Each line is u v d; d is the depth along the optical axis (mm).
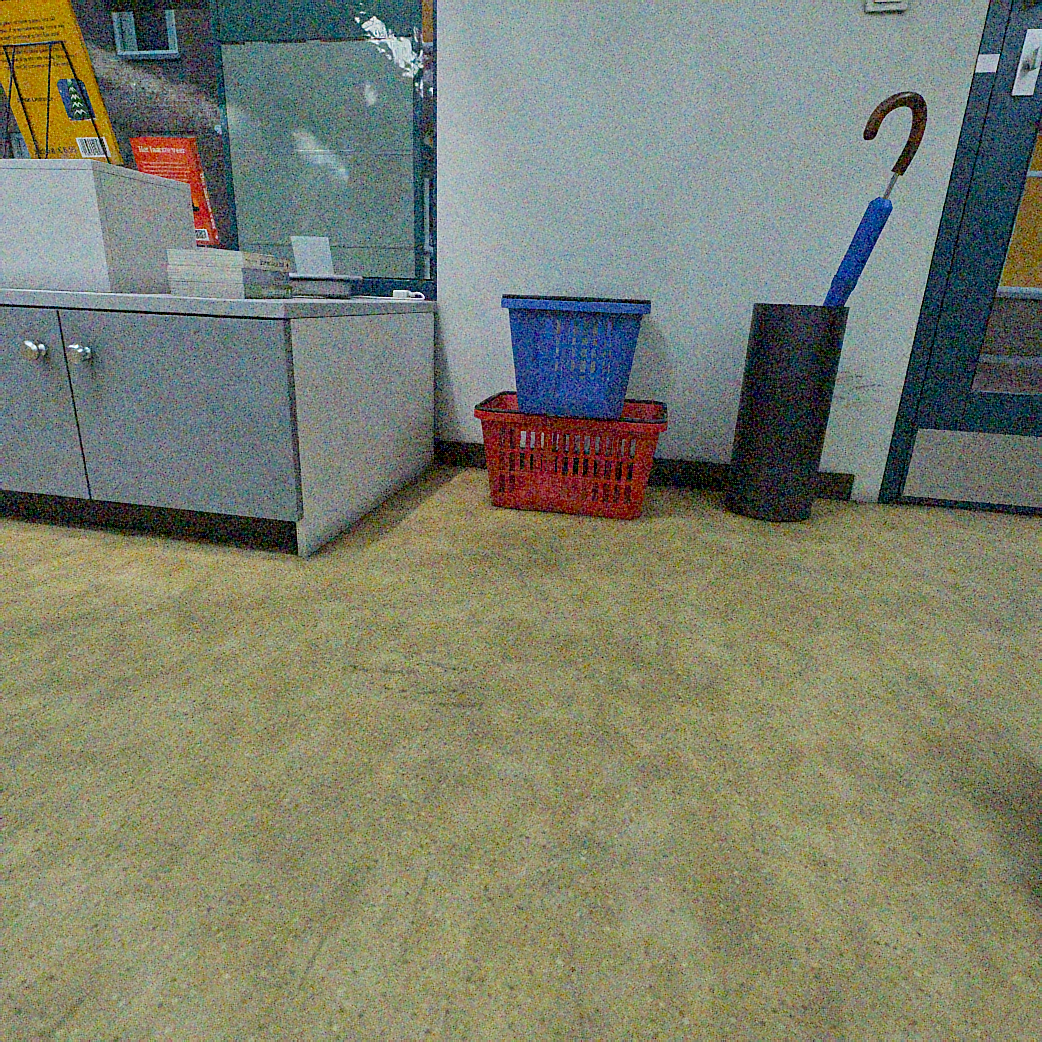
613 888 560
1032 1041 455
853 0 1411
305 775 675
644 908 543
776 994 480
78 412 1200
